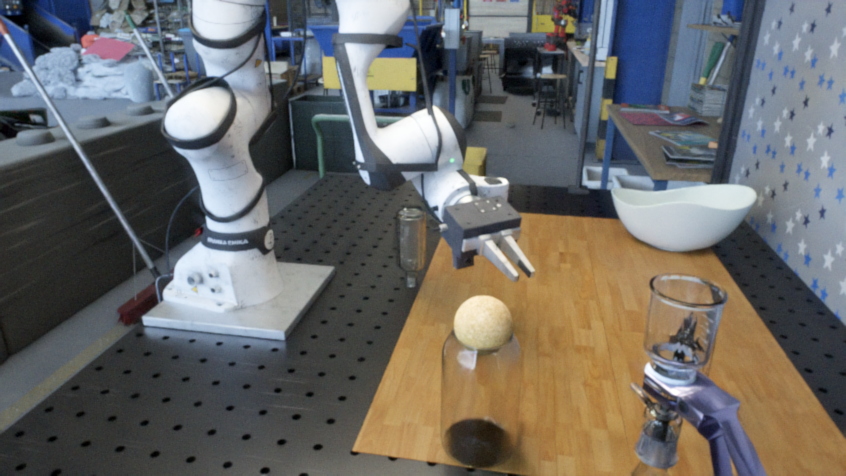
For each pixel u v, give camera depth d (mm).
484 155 4106
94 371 911
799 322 1056
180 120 890
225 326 1007
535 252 1349
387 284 1196
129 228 2865
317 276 1189
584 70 6017
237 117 943
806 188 1229
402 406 832
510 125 7205
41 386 2314
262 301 1082
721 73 3683
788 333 1021
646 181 3573
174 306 1069
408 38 5254
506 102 9058
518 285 1191
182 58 13540
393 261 1303
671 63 5030
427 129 941
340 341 1006
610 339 999
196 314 1042
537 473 713
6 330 2470
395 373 906
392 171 931
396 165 931
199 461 732
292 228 1493
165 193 3497
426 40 5567
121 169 3101
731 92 1618
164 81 3509
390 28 887
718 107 3163
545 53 7664
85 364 2457
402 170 937
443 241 1411
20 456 740
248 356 950
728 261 1307
